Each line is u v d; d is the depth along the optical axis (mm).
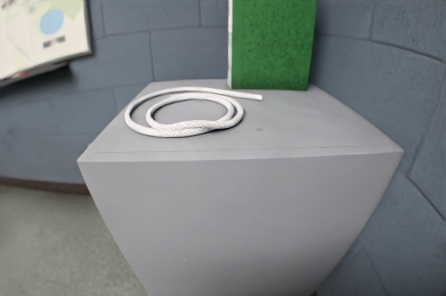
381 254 322
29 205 983
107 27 682
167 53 763
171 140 308
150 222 328
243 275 450
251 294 532
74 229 902
